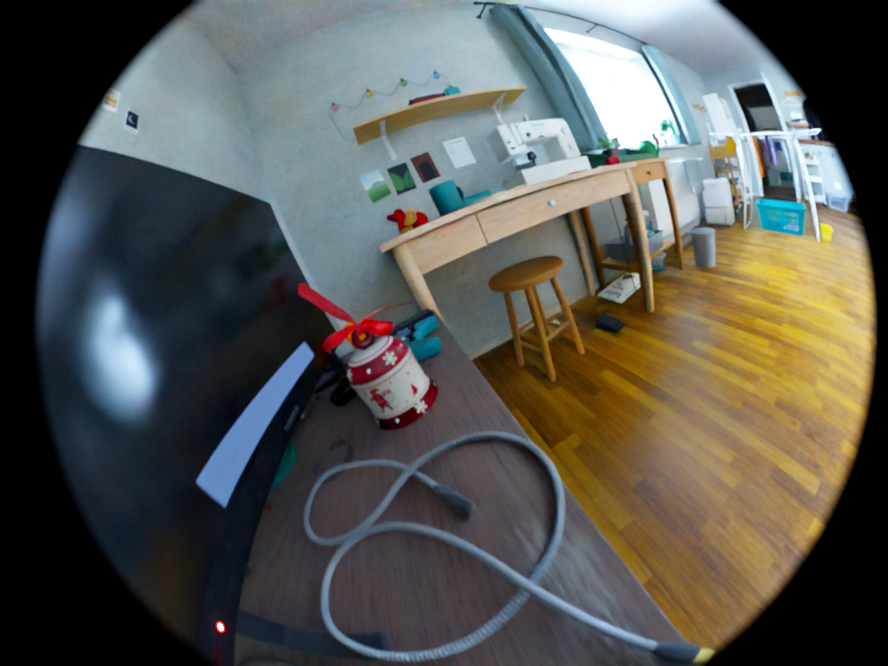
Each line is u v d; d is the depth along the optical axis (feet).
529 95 3.167
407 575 0.350
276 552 0.430
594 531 0.311
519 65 2.877
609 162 2.348
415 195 3.413
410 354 0.913
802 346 0.830
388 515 0.525
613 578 0.208
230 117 1.598
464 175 3.480
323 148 2.788
